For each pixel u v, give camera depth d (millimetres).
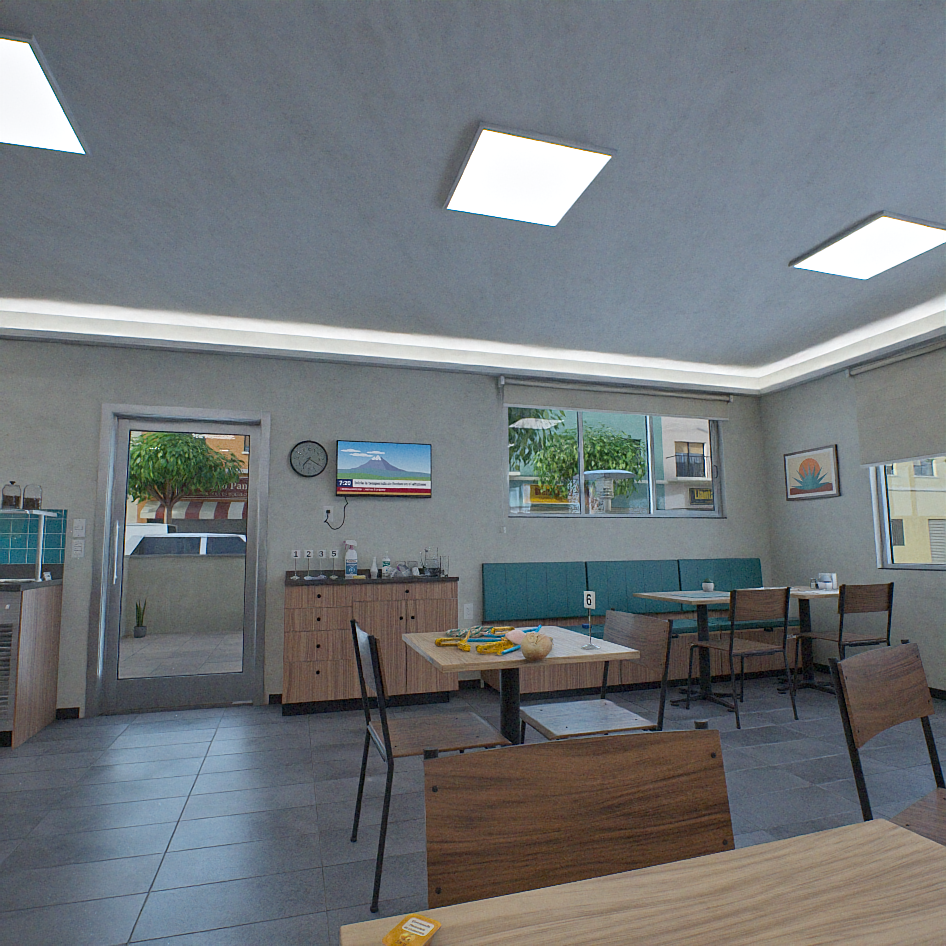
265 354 4356
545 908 582
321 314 4139
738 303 4005
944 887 598
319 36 1865
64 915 1742
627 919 562
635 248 3253
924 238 3090
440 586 4222
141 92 2081
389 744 1855
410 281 3640
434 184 2659
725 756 3061
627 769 877
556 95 2130
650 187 2692
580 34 1868
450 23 1825
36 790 2667
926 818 1379
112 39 1854
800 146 2405
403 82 2062
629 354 5075
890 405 4445
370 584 4080
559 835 829
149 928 1688
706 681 4119
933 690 4107
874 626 4569
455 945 528
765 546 5609
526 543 4900
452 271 3513
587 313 4169
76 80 2016
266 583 4278
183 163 2481
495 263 3418
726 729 3511
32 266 3357
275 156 2449
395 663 4071
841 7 1761
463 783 803
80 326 4100
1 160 2425
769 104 2171
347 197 2751
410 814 2439
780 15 1793
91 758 3090
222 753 3178
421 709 4039
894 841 696
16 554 3839
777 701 4113
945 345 4037
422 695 4169
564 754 862
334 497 4486
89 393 4072
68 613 3892
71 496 3972
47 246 3138
